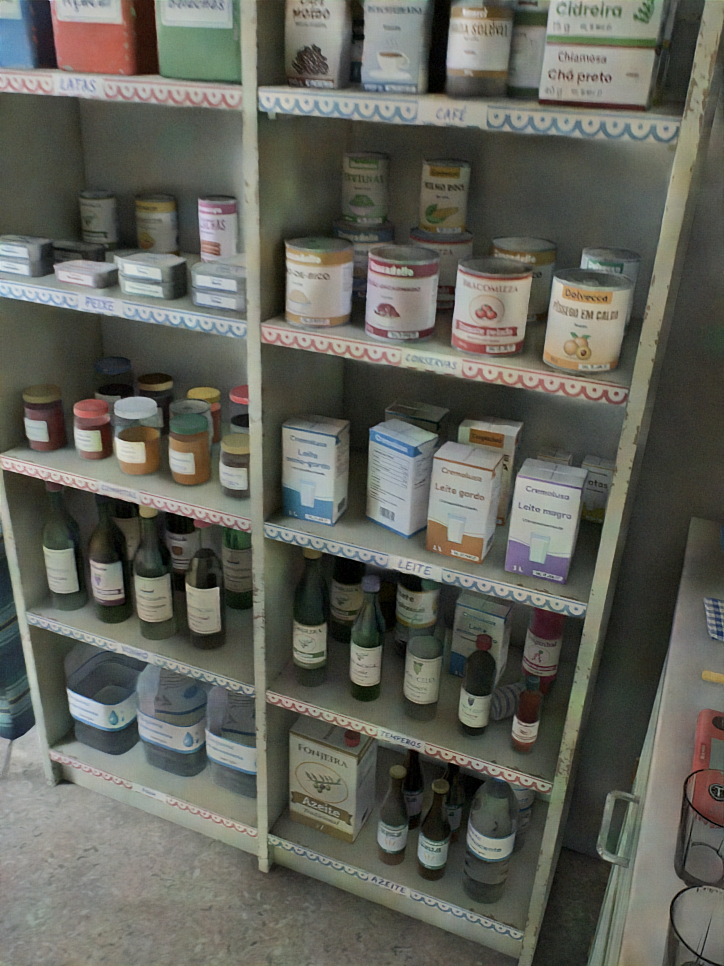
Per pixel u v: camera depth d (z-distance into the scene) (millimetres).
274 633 1597
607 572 1238
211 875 1833
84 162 1685
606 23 985
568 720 1372
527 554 1314
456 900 1667
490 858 1597
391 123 1426
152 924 1729
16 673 1916
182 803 1860
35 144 1553
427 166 1304
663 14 975
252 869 1850
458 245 1333
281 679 1641
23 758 2102
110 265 1457
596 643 1299
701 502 1487
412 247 1269
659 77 1110
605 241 1373
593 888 1841
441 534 1361
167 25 1198
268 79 1167
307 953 1687
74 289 1415
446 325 1318
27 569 1775
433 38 1258
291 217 1313
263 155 1197
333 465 1387
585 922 1769
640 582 1594
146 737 1889
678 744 997
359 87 1229
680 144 980
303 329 1274
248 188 1208
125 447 1545
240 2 1150
